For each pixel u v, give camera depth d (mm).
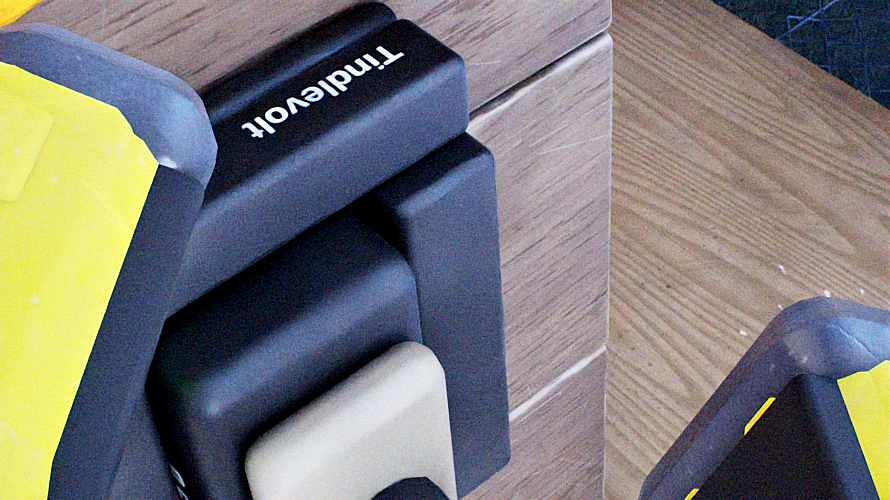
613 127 970
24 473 61
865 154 940
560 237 572
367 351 414
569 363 626
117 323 70
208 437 391
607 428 812
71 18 374
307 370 401
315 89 410
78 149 75
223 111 409
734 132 960
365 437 402
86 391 67
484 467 519
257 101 409
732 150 949
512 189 535
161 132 79
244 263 400
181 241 76
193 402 385
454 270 446
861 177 927
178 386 387
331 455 396
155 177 78
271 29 421
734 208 915
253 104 408
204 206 383
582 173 559
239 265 399
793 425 89
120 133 77
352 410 400
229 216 387
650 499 101
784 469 89
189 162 80
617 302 871
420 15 458
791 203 915
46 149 74
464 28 474
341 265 409
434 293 445
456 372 476
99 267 71
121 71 79
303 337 396
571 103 531
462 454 505
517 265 563
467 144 432
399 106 408
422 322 450
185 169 80
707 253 892
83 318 69
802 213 909
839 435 87
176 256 75
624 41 1027
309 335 397
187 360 390
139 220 75
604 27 522
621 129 968
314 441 394
